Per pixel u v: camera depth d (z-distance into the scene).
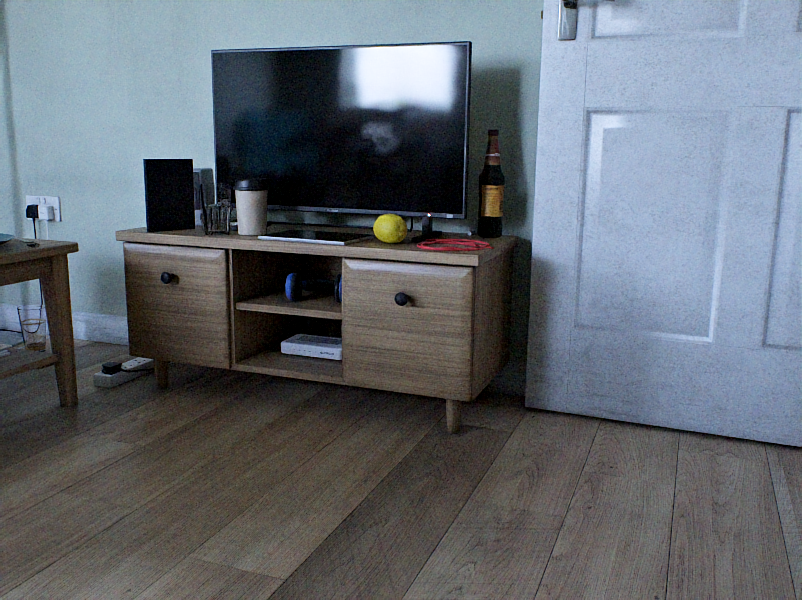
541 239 1.954
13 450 1.741
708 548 1.359
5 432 1.846
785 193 1.731
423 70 1.891
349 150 1.999
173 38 2.373
